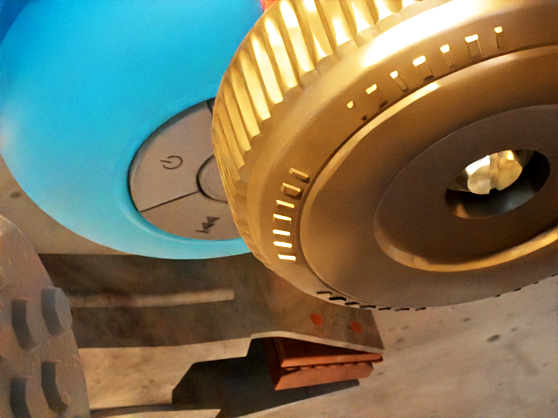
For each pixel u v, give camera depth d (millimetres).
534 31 110
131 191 229
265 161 120
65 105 215
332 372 367
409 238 133
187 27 207
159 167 225
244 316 341
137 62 209
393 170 120
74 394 72
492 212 134
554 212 136
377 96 112
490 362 455
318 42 113
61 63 212
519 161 128
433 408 475
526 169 134
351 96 113
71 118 216
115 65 209
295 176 119
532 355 459
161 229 240
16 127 224
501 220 134
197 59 209
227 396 379
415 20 110
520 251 139
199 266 348
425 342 430
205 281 345
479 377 463
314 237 126
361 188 121
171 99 214
